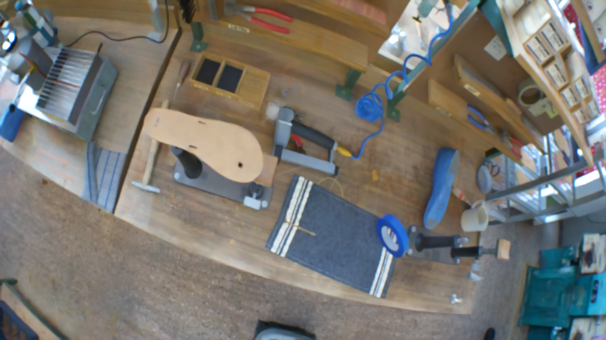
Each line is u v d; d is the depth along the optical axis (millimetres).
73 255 1472
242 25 603
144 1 706
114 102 808
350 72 784
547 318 866
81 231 1516
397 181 767
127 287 1449
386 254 707
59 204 1550
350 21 474
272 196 749
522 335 1235
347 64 600
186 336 1394
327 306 1457
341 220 731
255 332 1347
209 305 1448
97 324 1370
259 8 609
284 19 615
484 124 579
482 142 768
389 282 687
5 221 1483
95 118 758
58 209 1541
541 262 1396
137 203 733
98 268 1465
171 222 724
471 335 1348
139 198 736
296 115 793
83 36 881
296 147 784
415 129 813
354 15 477
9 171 1587
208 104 810
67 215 1535
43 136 775
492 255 1510
